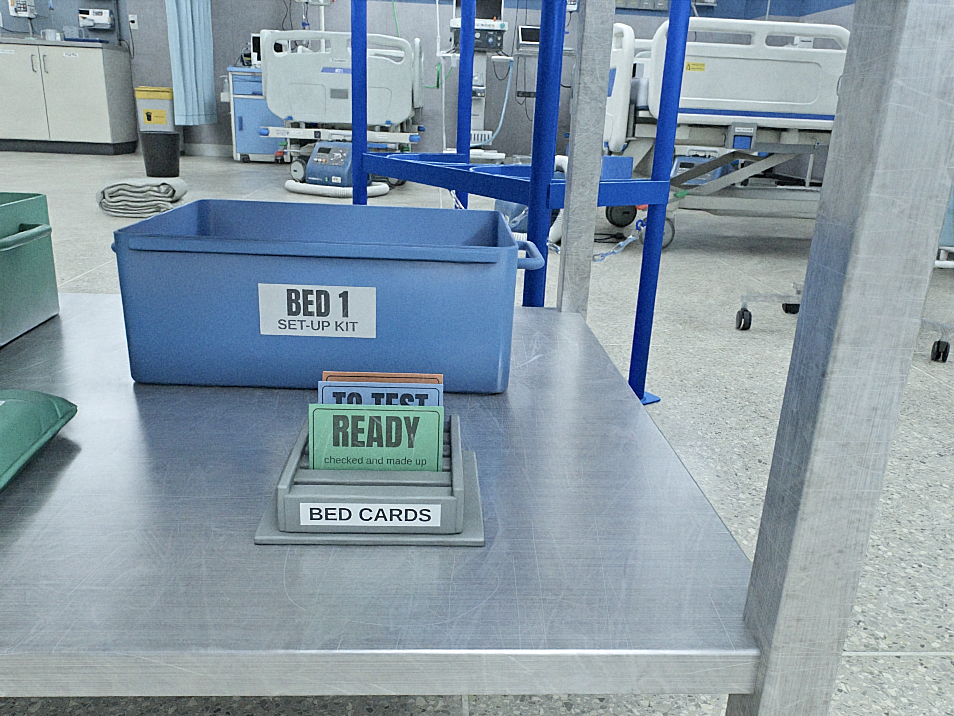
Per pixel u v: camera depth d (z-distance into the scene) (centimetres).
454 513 49.2
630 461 62.9
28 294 87.8
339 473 51.3
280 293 71.5
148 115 659.8
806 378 37.0
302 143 709.9
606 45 97.4
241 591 44.1
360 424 51.8
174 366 73.5
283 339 73.0
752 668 41.5
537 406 73.6
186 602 42.9
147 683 39.6
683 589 46.2
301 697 72.4
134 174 516.0
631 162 295.0
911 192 32.5
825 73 286.1
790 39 654.3
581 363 86.8
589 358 88.7
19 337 86.6
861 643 83.6
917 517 111.2
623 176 296.6
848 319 34.2
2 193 91.9
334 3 673.7
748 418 145.1
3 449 53.1
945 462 130.0
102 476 56.4
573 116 101.6
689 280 264.9
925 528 108.3
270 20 675.2
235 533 49.9
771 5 644.8
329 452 52.1
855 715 73.4
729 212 340.6
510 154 723.5
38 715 68.9
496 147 720.7
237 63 684.9
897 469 126.5
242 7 670.7
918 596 92.5
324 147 458.6
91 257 256.5
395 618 42.4
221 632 40.6
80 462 58.4
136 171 535.8
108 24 652.9
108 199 337.0
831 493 37.1
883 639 84.4
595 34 96.9
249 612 42.3
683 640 41.7
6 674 38.9
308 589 44.5
